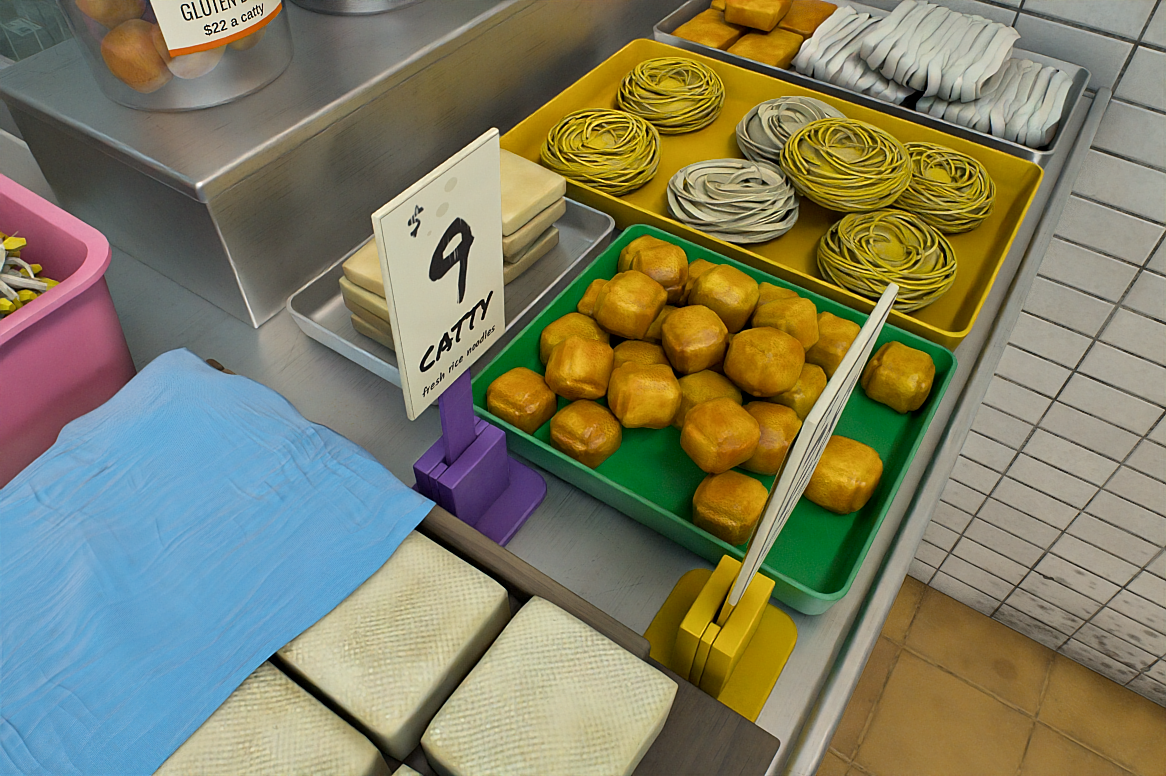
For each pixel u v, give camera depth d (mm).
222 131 449
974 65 614
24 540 323
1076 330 866
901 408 447
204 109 464
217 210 437
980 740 1114
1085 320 853
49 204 420
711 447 383
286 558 319
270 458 352
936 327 467
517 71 614
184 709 280
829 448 402
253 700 284
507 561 344
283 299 509
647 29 757
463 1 561
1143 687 1142
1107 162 744
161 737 273
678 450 439
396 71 501
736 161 573
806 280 497
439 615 305
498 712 283
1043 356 908
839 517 412
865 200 524
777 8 694
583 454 412
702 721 314
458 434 367
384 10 551
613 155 581
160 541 324
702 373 434
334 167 497
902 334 465
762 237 537
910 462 404
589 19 666
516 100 629
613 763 273
